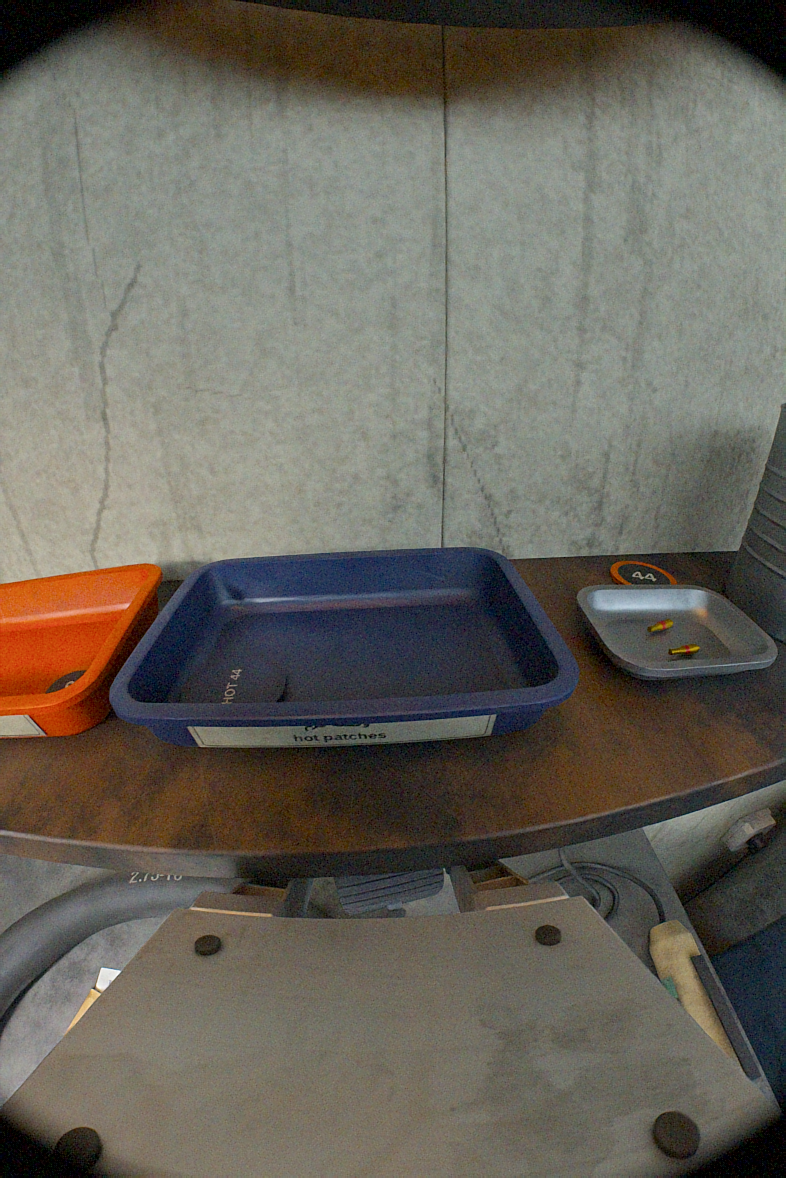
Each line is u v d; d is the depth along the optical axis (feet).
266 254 0.537
